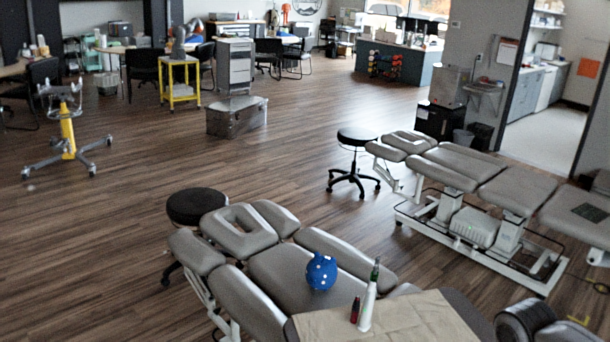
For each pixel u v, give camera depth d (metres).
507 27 4.459
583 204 2.388
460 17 4.851
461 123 4.986
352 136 3.486
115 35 7.676
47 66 4.618
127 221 3.019
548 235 3.190
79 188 3.430
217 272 1.692
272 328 1.426
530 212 2.329
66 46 7.494
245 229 2.067
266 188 3.670
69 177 3.604
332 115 5.886
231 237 1.910
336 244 1.929
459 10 4.836
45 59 4.563
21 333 1.945
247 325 1.463
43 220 2.930
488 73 4.772
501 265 2.638
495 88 4.453
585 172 4.191
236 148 4.499
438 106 4.843
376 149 3.110
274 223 2.123
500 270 2.633
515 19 4.366
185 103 6.011
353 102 6.645
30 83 4.416
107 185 3.518
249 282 1.662
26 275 2.357
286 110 5.972
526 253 2.940
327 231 3.086
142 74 5.694
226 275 1.672
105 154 4.131
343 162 4.326
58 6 6.746
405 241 3.020
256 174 3.923
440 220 3.122
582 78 7.593
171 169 3.904
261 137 4.866
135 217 3.079
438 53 8.219
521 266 2.787
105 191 3.416
